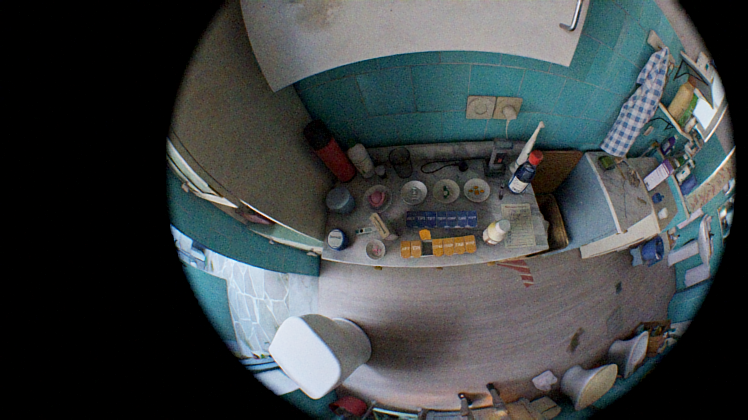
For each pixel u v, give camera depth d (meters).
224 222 0.270
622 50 0.247
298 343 0.277
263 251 0.511
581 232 0.710
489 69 0.376
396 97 0.427
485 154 0.628
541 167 0.707
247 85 0.144
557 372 0.482
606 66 0.315
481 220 0.502
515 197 0.546
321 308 0.820
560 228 0.821
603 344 0.518
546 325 0.813
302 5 0.085
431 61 0.350
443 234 0.476
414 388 0.496
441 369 0.641
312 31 0.126
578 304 0.868
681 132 0.237
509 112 0.453
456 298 1.001
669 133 0.540
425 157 0.616
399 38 0.172
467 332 0.842
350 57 0.180
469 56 0.345
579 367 0.423
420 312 0.929
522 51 0.195
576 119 0.523
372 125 0.500
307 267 0.880
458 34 0.176
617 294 0.812
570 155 0.653
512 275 1.089
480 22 0.161
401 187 0.561
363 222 0.485
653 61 0.189
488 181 0.580
